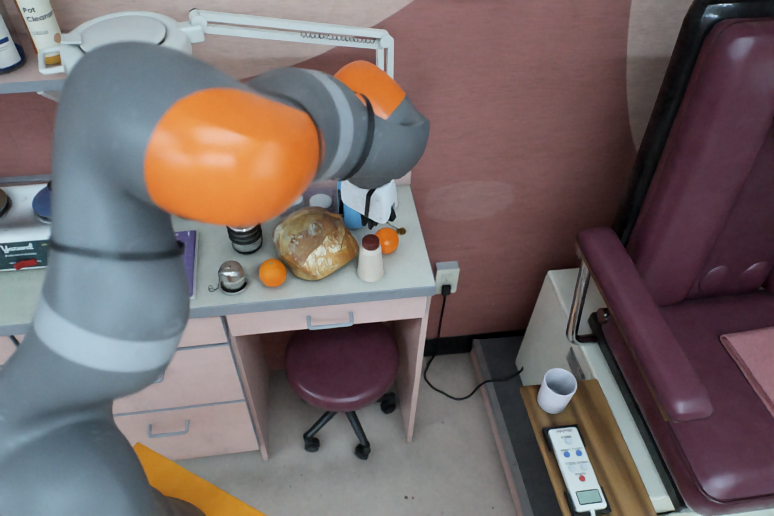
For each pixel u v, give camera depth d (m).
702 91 1.034
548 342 1.739
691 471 1.152
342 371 1.676
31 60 1.071
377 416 2.031
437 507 1.832
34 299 1.261
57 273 0.524
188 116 0.461
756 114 1.033
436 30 1.256
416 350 1.580
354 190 1.028
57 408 0.575
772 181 1.187
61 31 1.145
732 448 1.164
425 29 1.251
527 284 1.968
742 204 1.221
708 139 1.064
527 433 1.885
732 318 1.387
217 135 0.462
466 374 2.151
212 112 0.466
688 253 1.245
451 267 1.808
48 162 1.369
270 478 1.882
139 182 0.488
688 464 1.161
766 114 1.037
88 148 0.498
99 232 0.522
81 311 0.518
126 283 0.527
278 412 2.035
